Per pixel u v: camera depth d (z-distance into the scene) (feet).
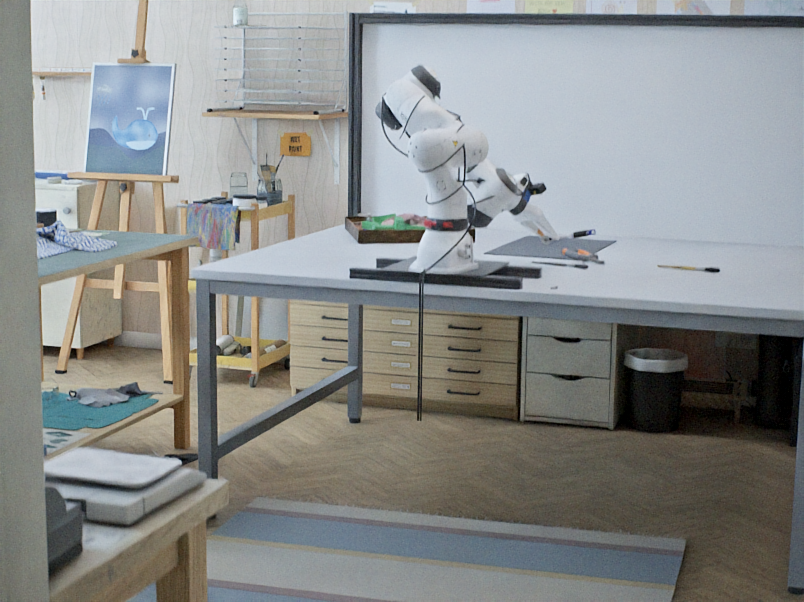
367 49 17.341
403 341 18.437
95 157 20.300
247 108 21.245
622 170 16.547
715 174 16.203
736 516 14.489
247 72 21.155
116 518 6.361
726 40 15.931
